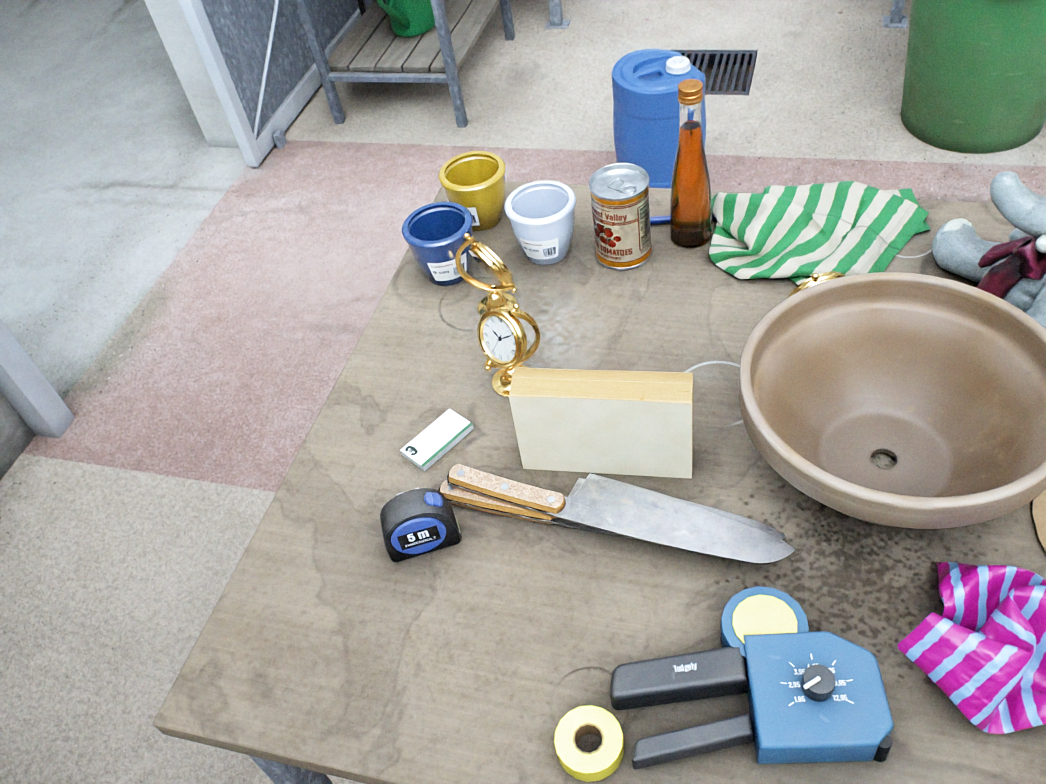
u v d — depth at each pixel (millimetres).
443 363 1087
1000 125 2516
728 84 3271
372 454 1005
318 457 1013
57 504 2165
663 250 1172
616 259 1145
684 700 762
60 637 1913
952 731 728
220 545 2019
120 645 1881
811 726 709
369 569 904
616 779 737
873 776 713
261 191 2961
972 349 887
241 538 2025
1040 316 902
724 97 2971
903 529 855
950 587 765
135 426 2307
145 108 3453
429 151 2988
